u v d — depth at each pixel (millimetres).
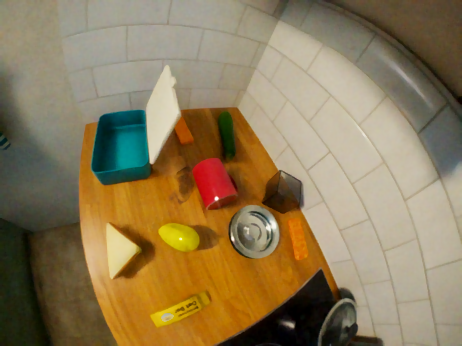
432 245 107
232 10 289
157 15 239
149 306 218
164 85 299
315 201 412
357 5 124
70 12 114
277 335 231
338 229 350
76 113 338
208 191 326
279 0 279
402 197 191
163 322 196
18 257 346
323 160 369
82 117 355
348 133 292
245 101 601
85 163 324
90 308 572
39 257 552
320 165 380
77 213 775
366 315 221
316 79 325
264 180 476
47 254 611
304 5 253
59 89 245
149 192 349
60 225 777
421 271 115
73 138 395
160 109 296
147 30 262
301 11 271
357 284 280
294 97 402
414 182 164
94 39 207
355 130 275
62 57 189
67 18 120
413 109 142
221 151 486
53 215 642
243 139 547
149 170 352
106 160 347
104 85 323
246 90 579
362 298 254
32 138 271
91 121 386
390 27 101
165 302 233
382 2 63
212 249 325
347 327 170
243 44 398
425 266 110
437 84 77
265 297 290
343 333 164
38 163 350
